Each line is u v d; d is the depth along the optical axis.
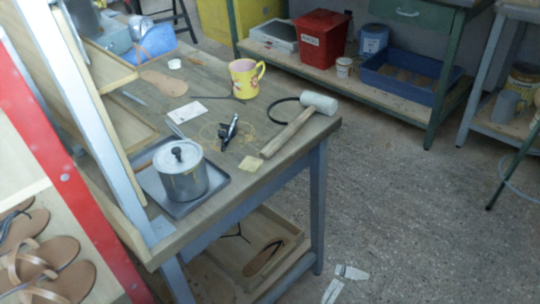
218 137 1.058
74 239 0.835
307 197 2.002
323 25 2.419
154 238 0.784
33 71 0.813
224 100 1.198
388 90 2.329
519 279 1.579
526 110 2.090
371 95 2.334
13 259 0.742
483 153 2.167
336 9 2.989
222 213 0.877
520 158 1.627
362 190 2.014
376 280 1.619
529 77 1.953
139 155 1.001
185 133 1.082
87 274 0.766
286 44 2.773
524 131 1.957
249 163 0.956
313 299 1.574
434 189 1.986
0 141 0.606
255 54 2.908
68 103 0.546
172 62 1.393
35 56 0.705
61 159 0.537
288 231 1.595
